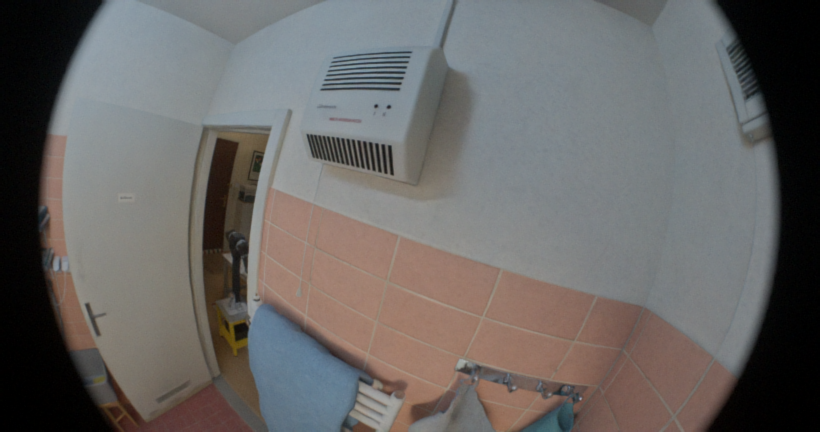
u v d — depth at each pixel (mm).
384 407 348
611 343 268
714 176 111
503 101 370
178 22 420
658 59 214
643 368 168
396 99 325
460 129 398
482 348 364
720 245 88
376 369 442
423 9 428
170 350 657
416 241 417
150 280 602
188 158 792
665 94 223
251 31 731
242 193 3430
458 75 399
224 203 3116
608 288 291
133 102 400
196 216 948
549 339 321
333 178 495
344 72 363
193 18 469
